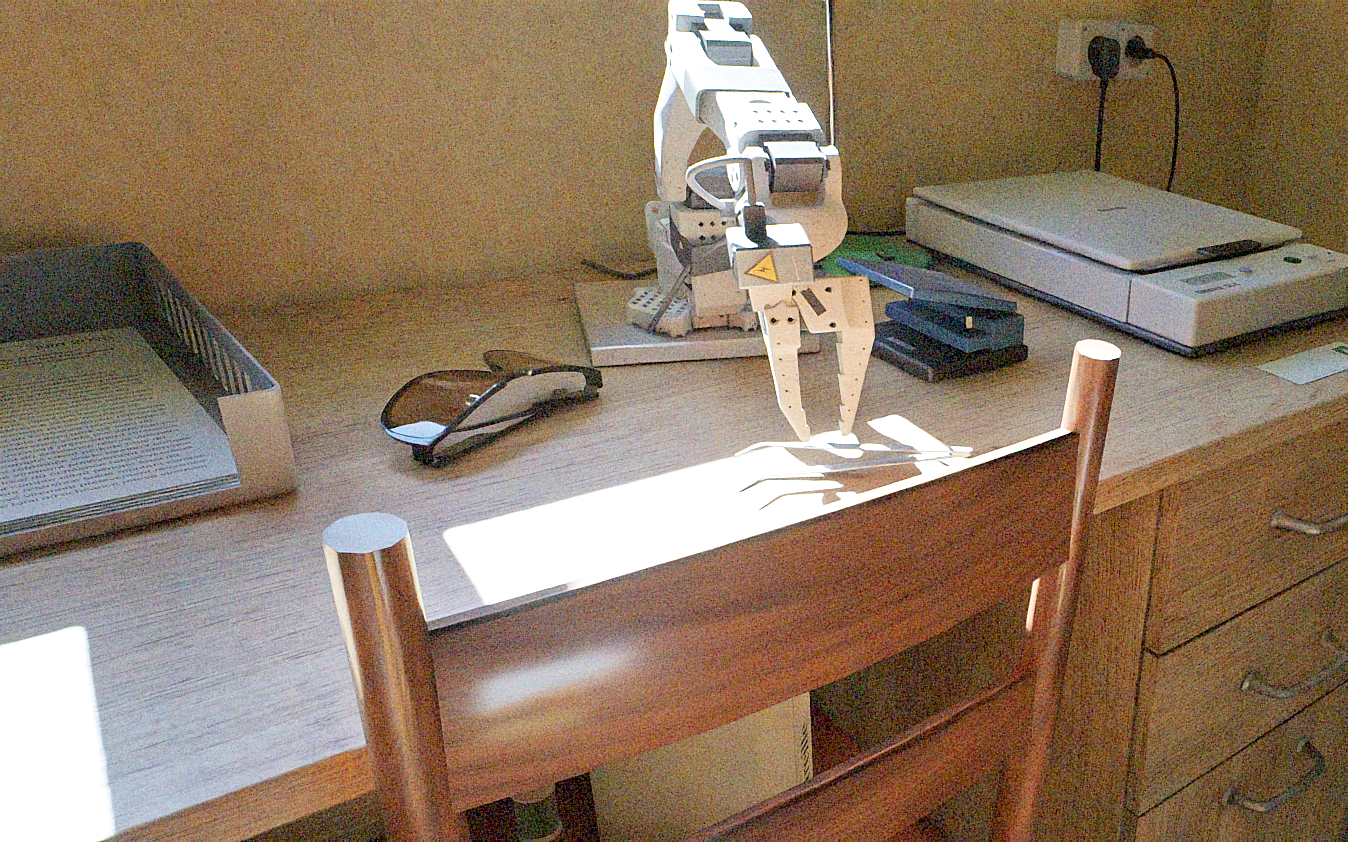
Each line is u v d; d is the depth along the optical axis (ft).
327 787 1.572
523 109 3.344
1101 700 3.371
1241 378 3.230
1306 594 3.647
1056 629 2.247
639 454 2.460
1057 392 3.005
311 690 1.682
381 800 1.401
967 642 3.775
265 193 2.983
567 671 1.448
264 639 1.777
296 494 2.177
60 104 2.643
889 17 4.079
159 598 1.846
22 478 2.075
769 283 2.087
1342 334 3.681
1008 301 3.089
